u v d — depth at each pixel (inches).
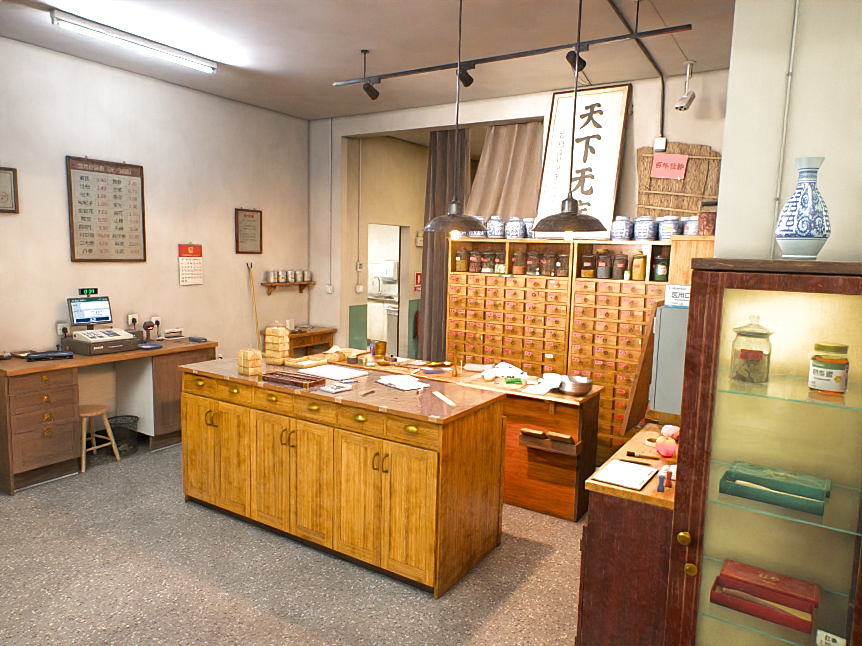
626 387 196.30
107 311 203.01
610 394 199.05
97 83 200.67
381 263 444.16
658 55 177.21
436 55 182.11
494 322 219.86
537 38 165.47
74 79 194.64
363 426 131.07
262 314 268.28
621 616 96.89
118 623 114.42
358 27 160.79
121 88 207.41
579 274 205.06
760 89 70.83
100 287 207.20
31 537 146.43
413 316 333.32
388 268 441.15
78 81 195.69
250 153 255.16
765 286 57.68
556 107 215.86
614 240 195.58
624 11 145.78
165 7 151.24
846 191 67.32
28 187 186.22
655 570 93.32
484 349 223.70
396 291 445.57
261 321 268.15
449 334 230.62
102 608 118.94
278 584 128.58
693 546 63.32
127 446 208.80
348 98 237.69
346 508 134.85
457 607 122.00
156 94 218.09
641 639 95.48
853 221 67.22
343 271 281.39
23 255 186.67
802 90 68.67
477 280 221.92
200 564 135.82
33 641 108.93
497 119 230.92
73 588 125.52
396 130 256.29
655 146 200.10
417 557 125.35
